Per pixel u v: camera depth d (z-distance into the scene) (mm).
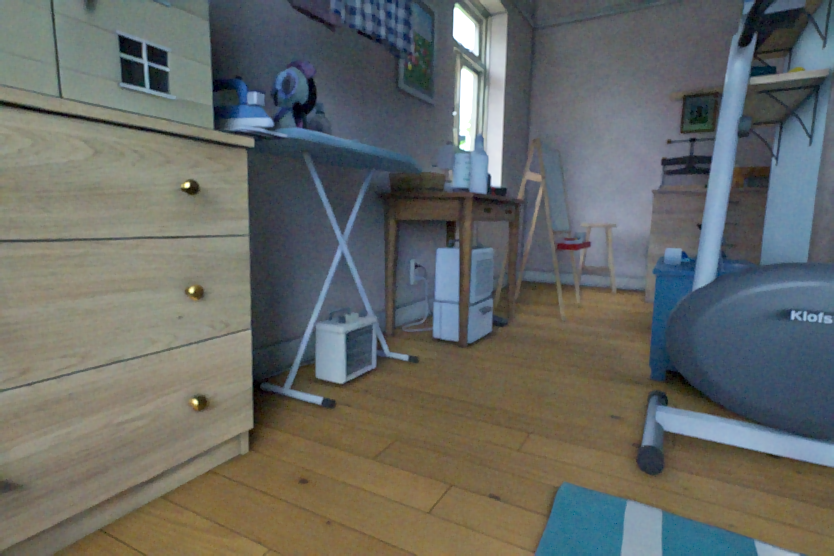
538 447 1283
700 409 1575
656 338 1827
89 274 851
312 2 1597
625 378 1864
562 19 4347
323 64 1983
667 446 1310
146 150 923
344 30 2087
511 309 2888
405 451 1246
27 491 798
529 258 4717
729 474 1176
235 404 1156
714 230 1236
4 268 747
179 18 1034
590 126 4328
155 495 1029
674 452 1277
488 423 1426
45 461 817
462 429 1382
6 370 760
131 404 934
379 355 2086
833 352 1116
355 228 2260
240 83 1269
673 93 3976
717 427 1275
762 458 1262
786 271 1159
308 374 1835
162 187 955
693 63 3910
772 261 2003
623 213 4262
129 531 927
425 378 1812
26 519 801
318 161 1827
